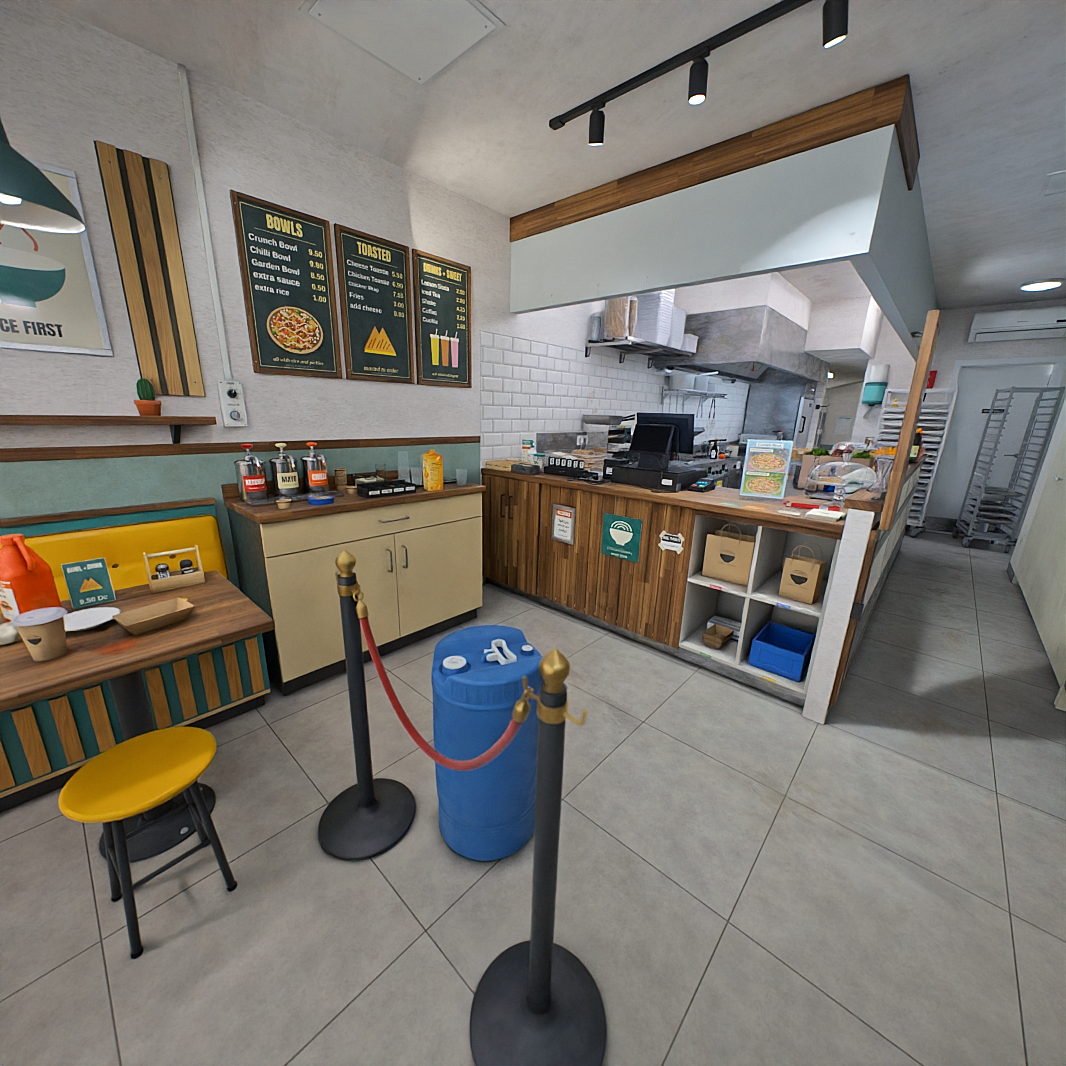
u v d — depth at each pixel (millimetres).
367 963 1155
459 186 2714
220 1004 1068
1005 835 1567
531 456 3413
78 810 1051
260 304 2151
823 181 1973
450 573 2764
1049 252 3479
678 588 2512
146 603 1462
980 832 1575
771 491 2365
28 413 1693
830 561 2468
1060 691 2287
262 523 1909
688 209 2362
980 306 5137
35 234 1616
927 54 1639
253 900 1293
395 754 1851
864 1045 1030
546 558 3154
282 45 1684
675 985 1128
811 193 2008
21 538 1265
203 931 1214
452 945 1199
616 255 2675
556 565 3101
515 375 3475
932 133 2087
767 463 2342
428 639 2777
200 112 1872
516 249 3163
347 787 1685
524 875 1385
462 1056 994
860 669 2583
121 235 1761
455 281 2905
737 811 1631
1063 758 1938
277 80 1867
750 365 6427
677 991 1117
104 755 1215
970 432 5448
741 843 1509
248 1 1503
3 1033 1009
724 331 4388
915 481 4331
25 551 1248
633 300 3891
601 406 4392
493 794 1333
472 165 2476
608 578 2827
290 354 2289
